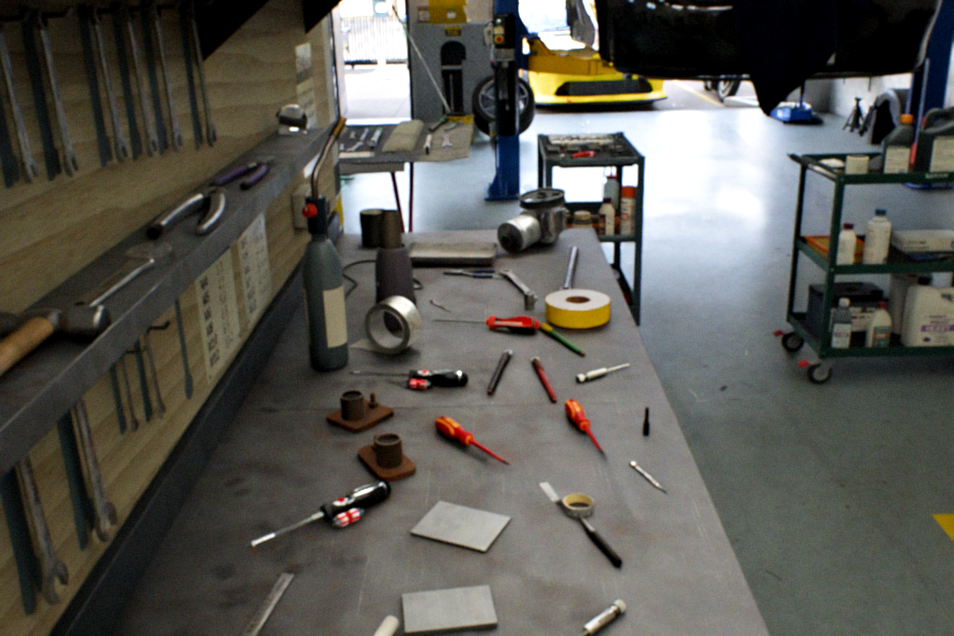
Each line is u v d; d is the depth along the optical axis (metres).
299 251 2.134
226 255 1.546
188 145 1.367
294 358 1.836
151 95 1.221
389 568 1.168
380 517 1.280
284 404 1.635
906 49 5.052
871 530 2.799
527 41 7.032
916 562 2.642
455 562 1.176
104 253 1.058
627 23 5.064
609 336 1.900
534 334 1.922
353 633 1.053
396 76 16.868
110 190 1.083
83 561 0.991
